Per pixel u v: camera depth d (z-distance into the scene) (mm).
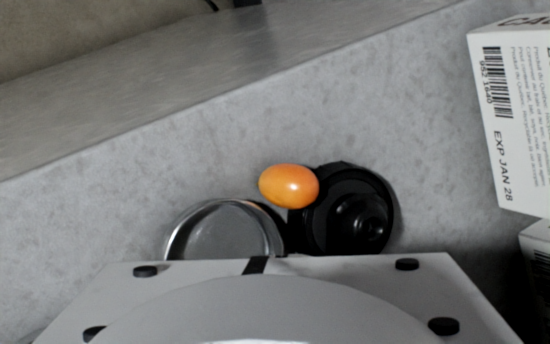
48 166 395
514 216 546
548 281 537
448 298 160
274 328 85
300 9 801
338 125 469
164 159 422
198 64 615
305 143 461
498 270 545
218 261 200
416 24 487
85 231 407
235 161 441
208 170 435
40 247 397
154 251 426
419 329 103
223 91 455
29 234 393
